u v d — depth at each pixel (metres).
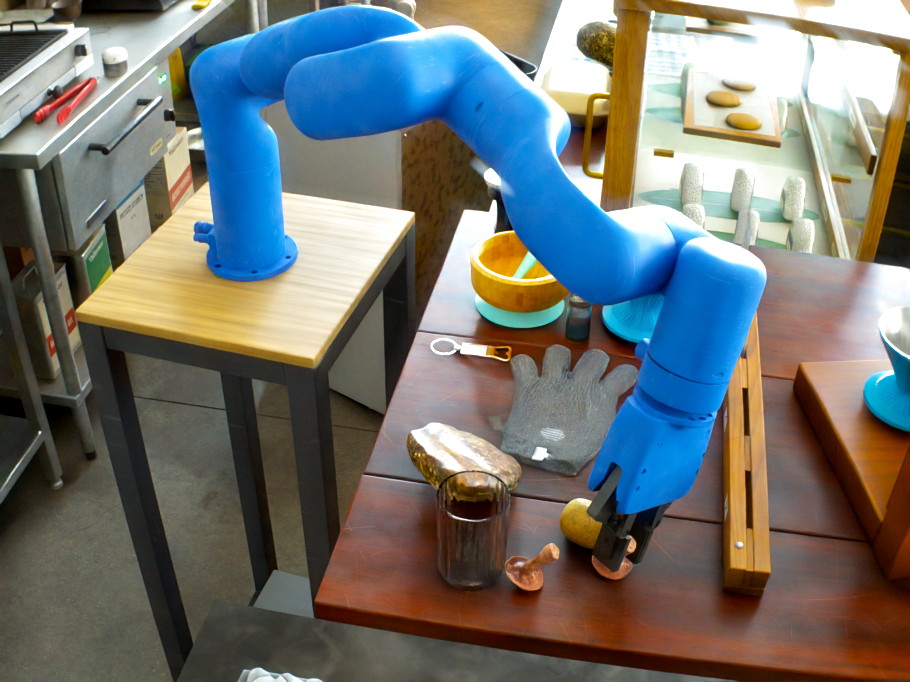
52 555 2.382
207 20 2.802
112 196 2.442
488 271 1.275
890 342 1.101
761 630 0.938
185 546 2.425
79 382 2.507
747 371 1.189
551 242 0.840
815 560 1.007
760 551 0.968
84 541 2.423
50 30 2.346
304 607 1.977
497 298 1.282
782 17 1.305
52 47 2.260
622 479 0.889
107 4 2.776
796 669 0.902
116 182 2.451
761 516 1.005
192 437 2.729
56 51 2.239
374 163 2.340
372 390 2.769
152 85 2.550
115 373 1.386
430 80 0.904
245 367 1.296
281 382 1.293
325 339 1.283
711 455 1.128
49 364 2.520
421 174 2.399
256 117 1.265
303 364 1.262
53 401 2.517
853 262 1.461
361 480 1.088
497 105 0.904
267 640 0.579
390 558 1.004
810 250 1.612
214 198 1.337
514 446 1.120
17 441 2.398
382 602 0.961
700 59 2.474
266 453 2.688
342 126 0.964
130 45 2.567
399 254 1.510
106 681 2.108
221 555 2.407
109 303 1.339
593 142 2.063
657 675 0.565
